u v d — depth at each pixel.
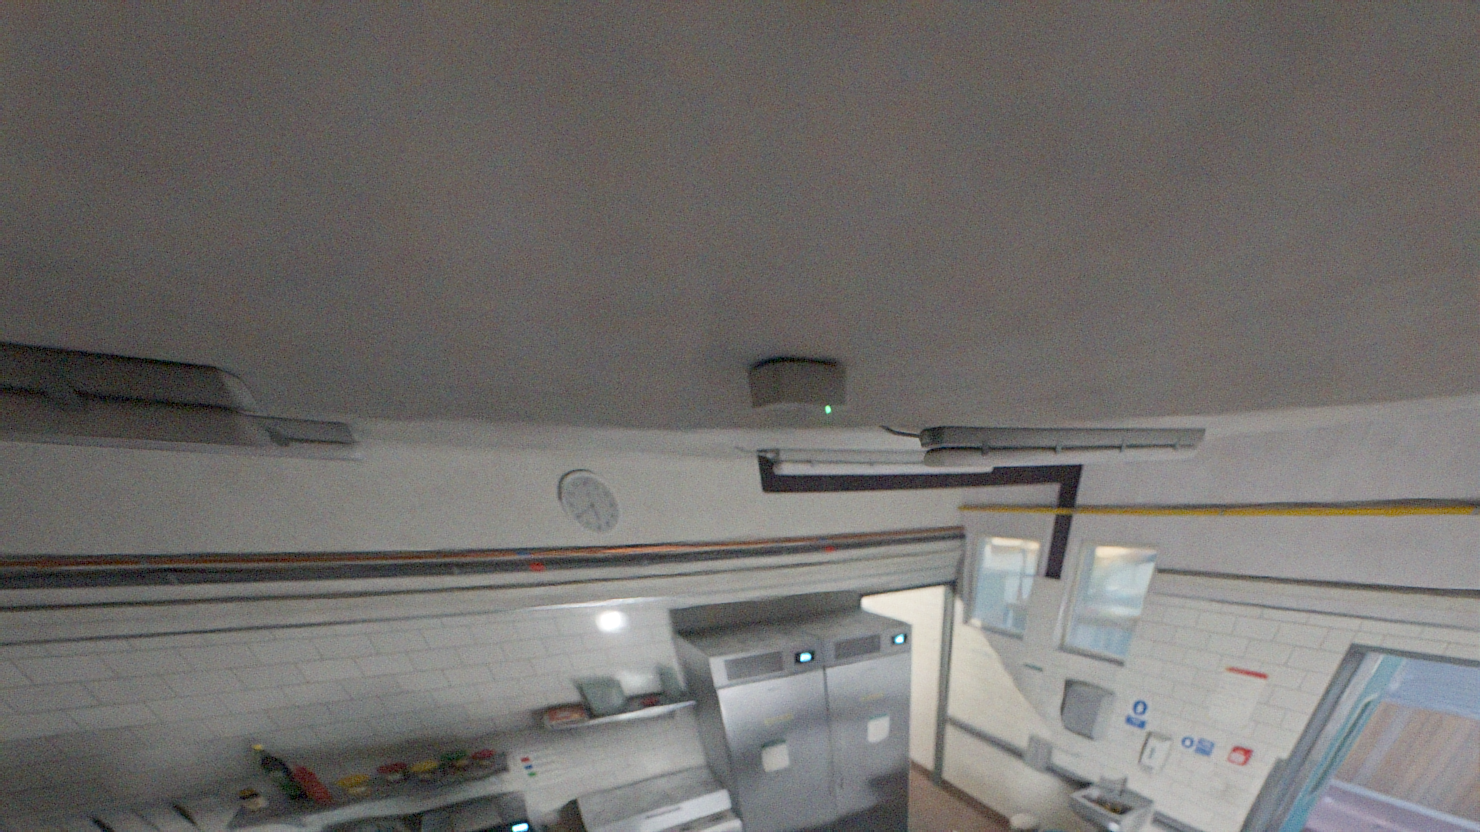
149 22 0.185
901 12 0.171
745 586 3.422
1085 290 0.413
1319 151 0.256
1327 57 0.200
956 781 5.269
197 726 2.458
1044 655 3.824
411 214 0.299
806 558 3.558
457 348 0.591
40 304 0.520
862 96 0.204
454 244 0.332
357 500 2.386
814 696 3.278
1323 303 0.493
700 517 3.102
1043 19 0.175
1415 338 0.678
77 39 0.195
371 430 1.766
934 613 4.718
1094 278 0.389
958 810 5.163
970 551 4.169
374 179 0.267
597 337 0.525
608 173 0.252
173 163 0.266
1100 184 0.268
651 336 0.517
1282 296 0.463
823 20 0.173
